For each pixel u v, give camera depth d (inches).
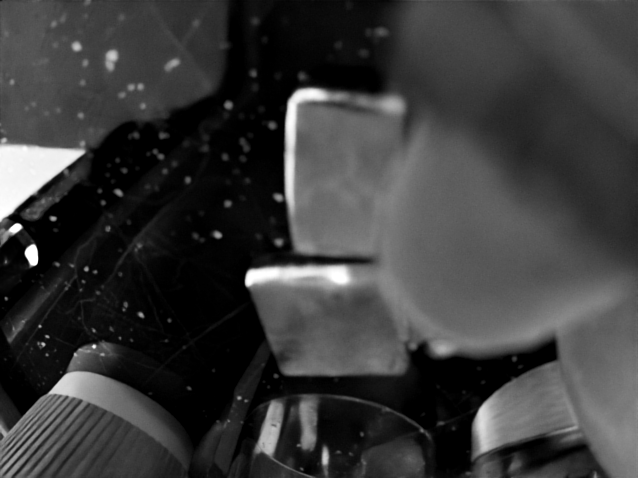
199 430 7.15
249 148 4.03
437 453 6.30
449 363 5.13
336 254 3.93
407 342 4.44
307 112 3.23
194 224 4.65
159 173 4.36
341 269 4.07
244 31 3.42
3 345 7.19
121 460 5.73
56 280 5.67
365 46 3.33
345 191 3.54
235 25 3.40
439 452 6.28
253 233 4.57
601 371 2.33
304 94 3.19
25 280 5.85
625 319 2.23
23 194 4.89
